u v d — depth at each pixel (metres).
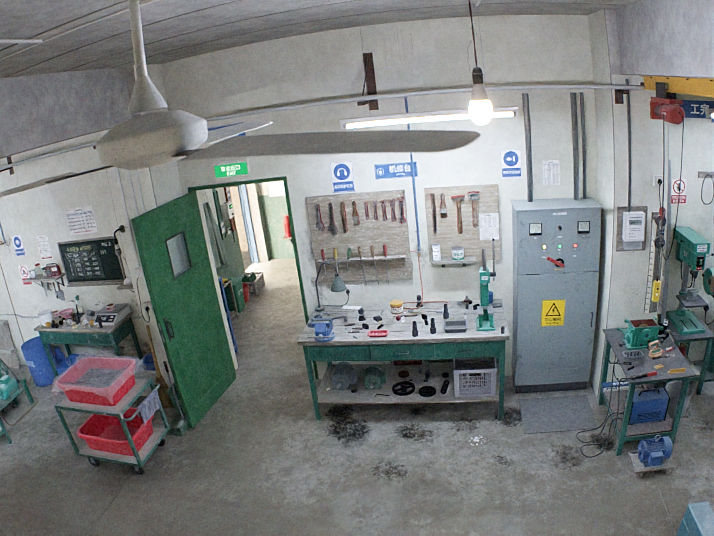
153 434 4.159
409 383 4.483
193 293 4.591
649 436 3.341
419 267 4.342
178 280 4.370
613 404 3.766
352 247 4.535
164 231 4.175
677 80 2.530
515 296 4.258
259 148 0.760
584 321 4.076
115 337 4.956
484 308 4.015
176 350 4.316
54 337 5.114
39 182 0.876
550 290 4.034
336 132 0.735
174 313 4.305
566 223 3.830
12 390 4.752
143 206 4.237
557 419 4.016
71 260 5.181
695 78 2.240
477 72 1.667
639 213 3.467
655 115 2.932
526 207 3.902
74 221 5.003
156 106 0.926
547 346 4.218
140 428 3.922
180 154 0.910
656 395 3.394
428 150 0.548
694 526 1.393
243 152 0.762
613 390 3.929
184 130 0.906
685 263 3.842
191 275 4.563
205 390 4.731
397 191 4.283
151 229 4.006
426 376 4.542
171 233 4.270
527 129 3.836
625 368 3.333
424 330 4.121
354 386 4.594
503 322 4.069
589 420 3.915
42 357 5.348
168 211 4.224
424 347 4.050
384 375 4.494
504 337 3.869
